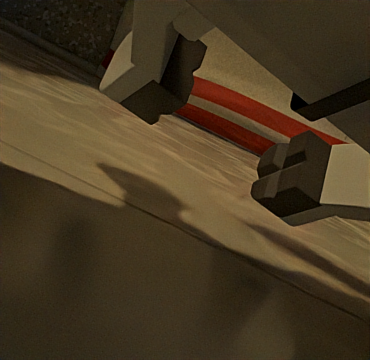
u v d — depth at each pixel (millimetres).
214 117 413
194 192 178
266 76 416
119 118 260
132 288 86
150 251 105
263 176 171
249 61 415
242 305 101
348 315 128
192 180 197
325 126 418
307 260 162
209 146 330
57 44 423
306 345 98
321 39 100
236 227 159
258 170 172
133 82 138
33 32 422
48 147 144
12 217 90
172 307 86
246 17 101
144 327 75
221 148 352
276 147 171
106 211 116
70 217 102
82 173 136
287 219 168
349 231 265
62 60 405
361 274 180
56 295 72
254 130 412
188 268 106
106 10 418
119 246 100
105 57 415
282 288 124
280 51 105
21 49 341
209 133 415
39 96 212
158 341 74
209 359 76
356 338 115
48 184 115
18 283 71
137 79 137
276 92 416
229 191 212
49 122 175
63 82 287
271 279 126
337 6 95
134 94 142
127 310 78
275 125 413
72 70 370
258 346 88
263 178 167
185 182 187
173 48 142
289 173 159
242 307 100
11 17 422
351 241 238
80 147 162
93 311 73
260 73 416
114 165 161
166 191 160
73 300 73
